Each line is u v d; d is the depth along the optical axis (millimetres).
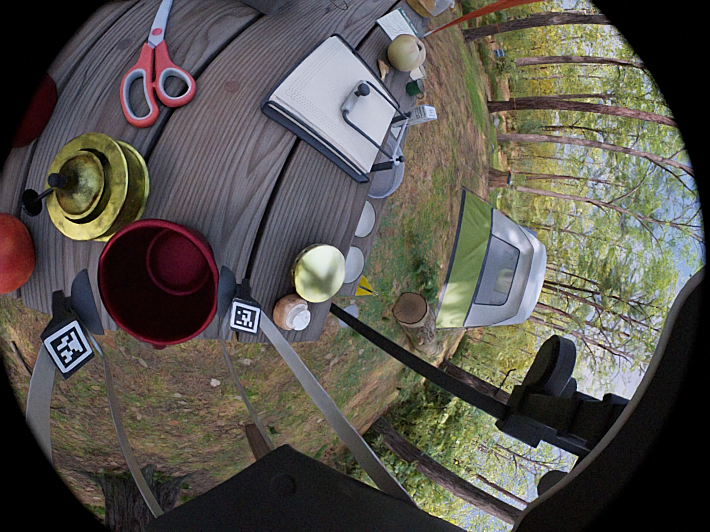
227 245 162
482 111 3641
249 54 101
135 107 56
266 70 122
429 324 1831
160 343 76
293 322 193
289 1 80
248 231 174
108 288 51
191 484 581
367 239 746
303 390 1332
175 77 68
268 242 192
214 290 100
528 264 2332
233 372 58
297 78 129
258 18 83
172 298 124
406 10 186
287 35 110
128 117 53
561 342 164
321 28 126
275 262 204
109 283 52
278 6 75
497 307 2650
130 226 55
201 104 99
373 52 192
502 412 215
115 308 55
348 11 128
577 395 66
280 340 87
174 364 623
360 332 548
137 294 83
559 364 145
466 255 2880
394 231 1587
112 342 375
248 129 140
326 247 208
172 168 105
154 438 466
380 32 181
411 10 195
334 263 220
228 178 145
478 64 3373
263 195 174
